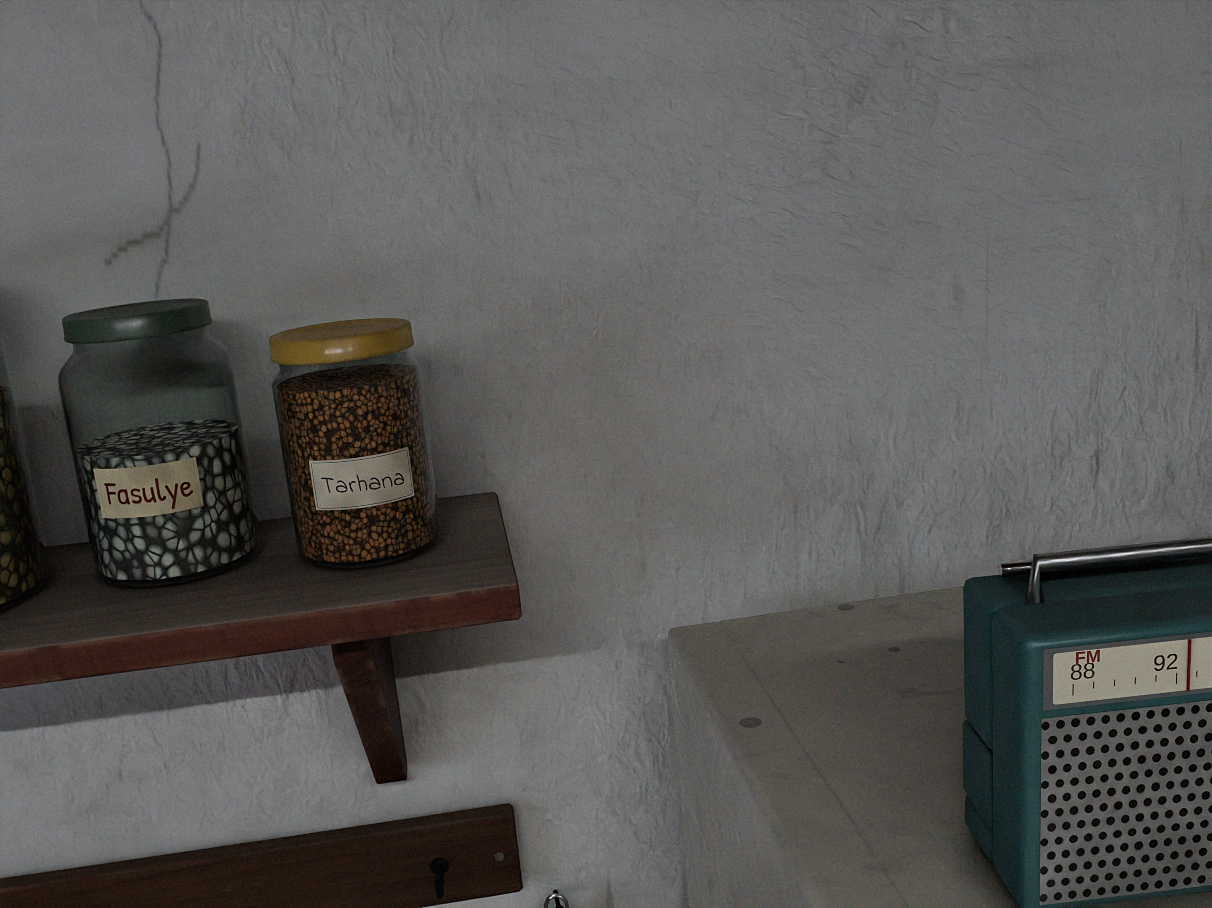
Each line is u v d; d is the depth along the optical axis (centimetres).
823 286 85.9
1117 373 90.9
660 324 84.9
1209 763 47.9
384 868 89.1
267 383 81.7
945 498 91.2
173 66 76.4
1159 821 48.4
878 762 63.7
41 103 75.7
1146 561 49.5
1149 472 93.3
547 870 93.4
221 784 87.9
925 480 90.6
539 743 90.8
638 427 86.3
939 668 74.0
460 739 89.8
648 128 81.6
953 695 70.3
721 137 82.5
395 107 78.9
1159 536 94.7
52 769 85.8
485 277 82.3
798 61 82.0
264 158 78.4
